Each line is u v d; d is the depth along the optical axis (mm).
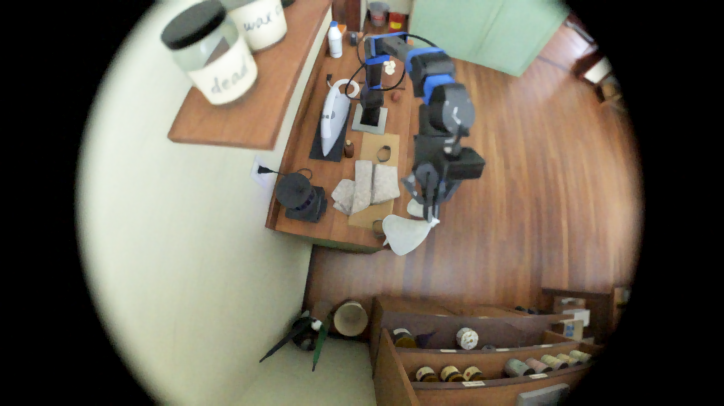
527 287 1597
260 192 675
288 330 1175
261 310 772
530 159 1911
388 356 711
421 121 361
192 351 374
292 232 804
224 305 516
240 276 599
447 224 1732
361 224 816
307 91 895
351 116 934
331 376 896
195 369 376
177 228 340
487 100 2077
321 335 1043
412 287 1605
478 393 441
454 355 695
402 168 876
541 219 1754
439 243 1693
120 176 212
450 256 1667
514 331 958
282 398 653
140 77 207
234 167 508
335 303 1568
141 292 256
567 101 2172
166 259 315
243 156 541
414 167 402
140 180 248
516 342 941
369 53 511
